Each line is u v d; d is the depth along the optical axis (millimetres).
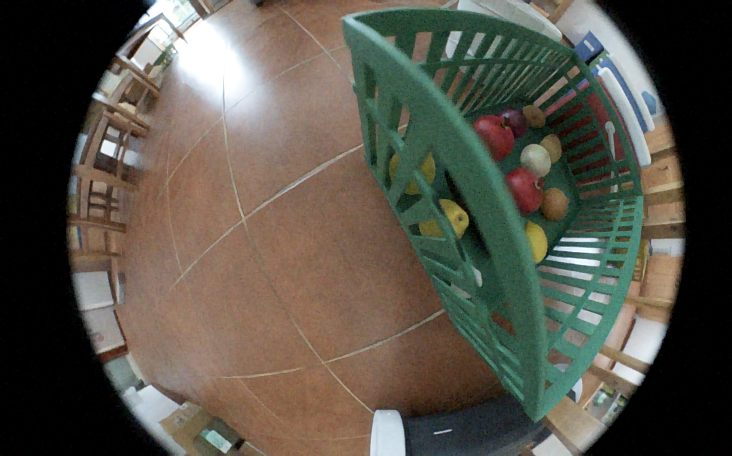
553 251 247
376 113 115
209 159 299
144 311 263
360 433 252
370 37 53
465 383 264
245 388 260
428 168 209
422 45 317
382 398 264
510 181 231
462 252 108
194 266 282
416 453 113
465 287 125
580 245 186
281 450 228
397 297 280
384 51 54
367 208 289
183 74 346
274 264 284
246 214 289
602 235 141
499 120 215
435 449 115
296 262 284
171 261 282
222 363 265
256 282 281
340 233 287
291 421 253
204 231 288
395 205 259
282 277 282
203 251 285
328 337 275
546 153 214
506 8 82
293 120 301
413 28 74
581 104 157
